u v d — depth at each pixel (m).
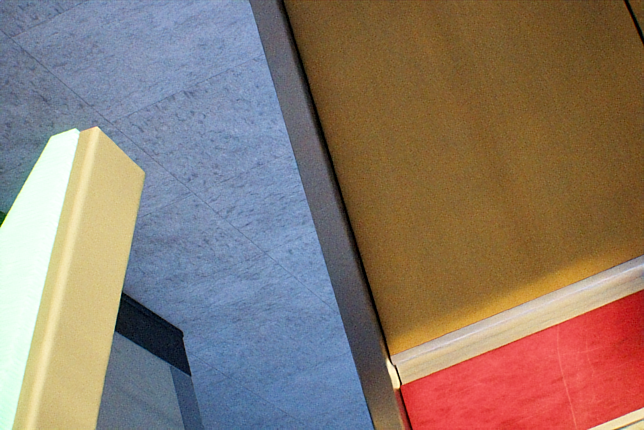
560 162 1.748
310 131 1.854
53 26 2.193
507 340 1.715
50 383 0.106
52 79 2.306
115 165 0.119
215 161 2.640
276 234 2.930
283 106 1.879
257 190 2.764
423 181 1.801
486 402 1.681
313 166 1.835
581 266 1.696
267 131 2.598
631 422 1.615
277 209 2.845
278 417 3.773
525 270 1.718
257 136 2.603
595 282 1.683
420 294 1.753
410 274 1.766
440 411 1.696
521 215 1.743
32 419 0.104
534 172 1.755
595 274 1.688
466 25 1.854
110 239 0.116
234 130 2.568
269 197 2.798
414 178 1.807
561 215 1.725
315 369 3.563
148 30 2.262
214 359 3.368
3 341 0.108
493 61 1.823
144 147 2.542
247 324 3.251
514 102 1.795
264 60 2.410
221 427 3.737
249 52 2.380
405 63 1.865
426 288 1.753
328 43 1.914
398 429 1.683
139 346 2.966
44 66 2.272
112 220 0.117
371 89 1.869
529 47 1.813
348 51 1.900
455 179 1.788
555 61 1.794
